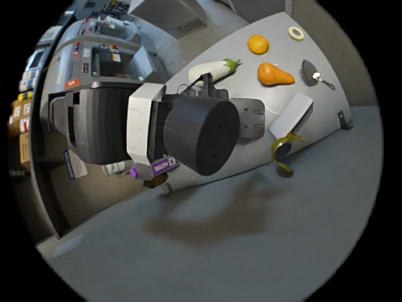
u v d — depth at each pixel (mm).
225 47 340
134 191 1233
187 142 78
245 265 92
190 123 77
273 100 315
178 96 104
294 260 59
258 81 323
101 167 1034
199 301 56
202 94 219
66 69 448
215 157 97
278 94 302
